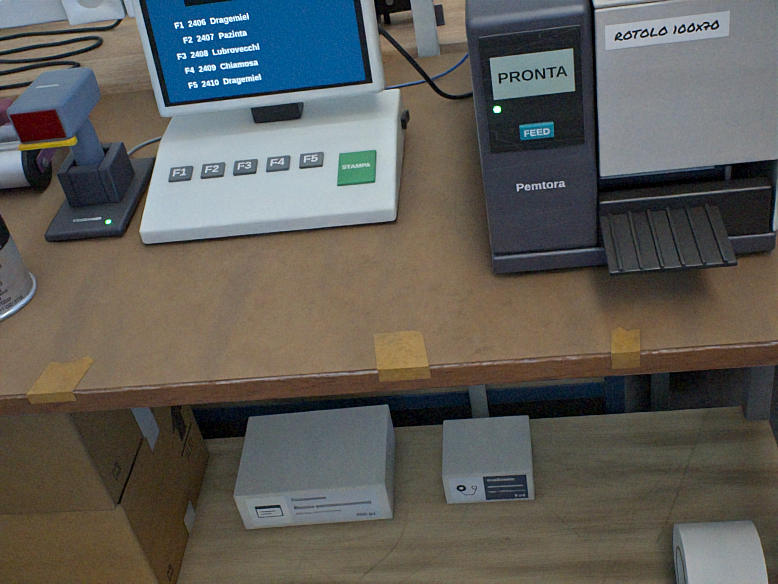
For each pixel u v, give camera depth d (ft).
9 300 3.538
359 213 3.606
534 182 3.016
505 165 2.986
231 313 3.355
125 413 4.913
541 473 5.627
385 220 3.617
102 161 3.937
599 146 2.926
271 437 5.788
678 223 2.977
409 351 3.047
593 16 2.919
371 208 3.596
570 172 2.985
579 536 5.244
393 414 7.035
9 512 4.820
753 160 2.917
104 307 3.504
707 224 2.950
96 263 3.744
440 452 5.879
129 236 3.862
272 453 5.683
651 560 5.056
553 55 2.747
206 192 3.792
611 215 3.048
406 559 5.304
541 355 2.942
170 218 3.740
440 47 4.860
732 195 2.995
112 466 4.728
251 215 3.676
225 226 3.684
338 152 3.800
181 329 3.328
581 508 5.387
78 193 3.965
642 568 5.027
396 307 3.237
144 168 4.181
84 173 3.904
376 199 3.616
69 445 4.470
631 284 3.138
